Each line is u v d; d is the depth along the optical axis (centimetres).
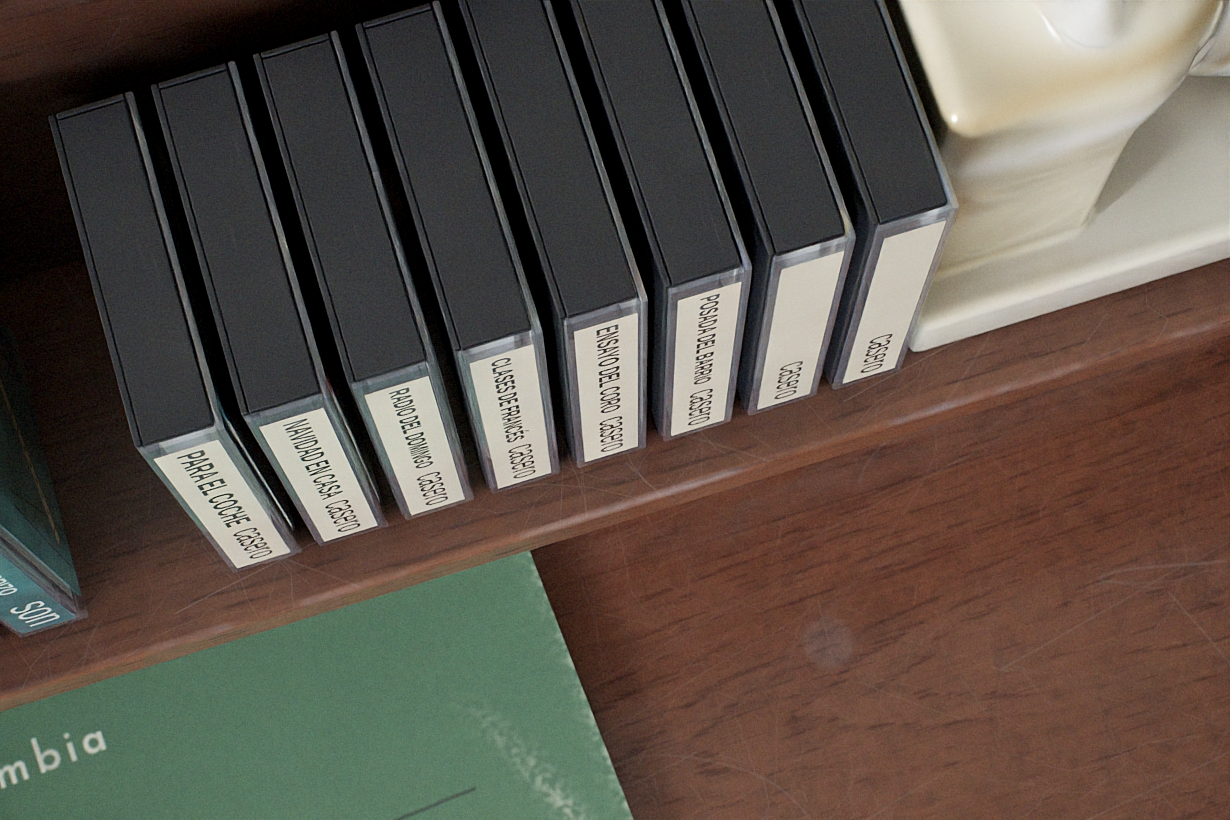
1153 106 48.2
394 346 46.1
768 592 71.9
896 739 70.8
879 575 72.0
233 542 53.6
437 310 51.3
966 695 71.1
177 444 47.0
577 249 46.6
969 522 72.3
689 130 47.1
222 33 49.3
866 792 70.4
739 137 47.1
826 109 47.7
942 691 71.1
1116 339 57.5
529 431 52.4
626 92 47.3
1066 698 71.0
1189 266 57.3
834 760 70.7
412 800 70.0
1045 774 70.5
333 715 70.6
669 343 50.8
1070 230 55.5
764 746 70.8
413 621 71.3
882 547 72.2
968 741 70.8
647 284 49.3
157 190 48.6
